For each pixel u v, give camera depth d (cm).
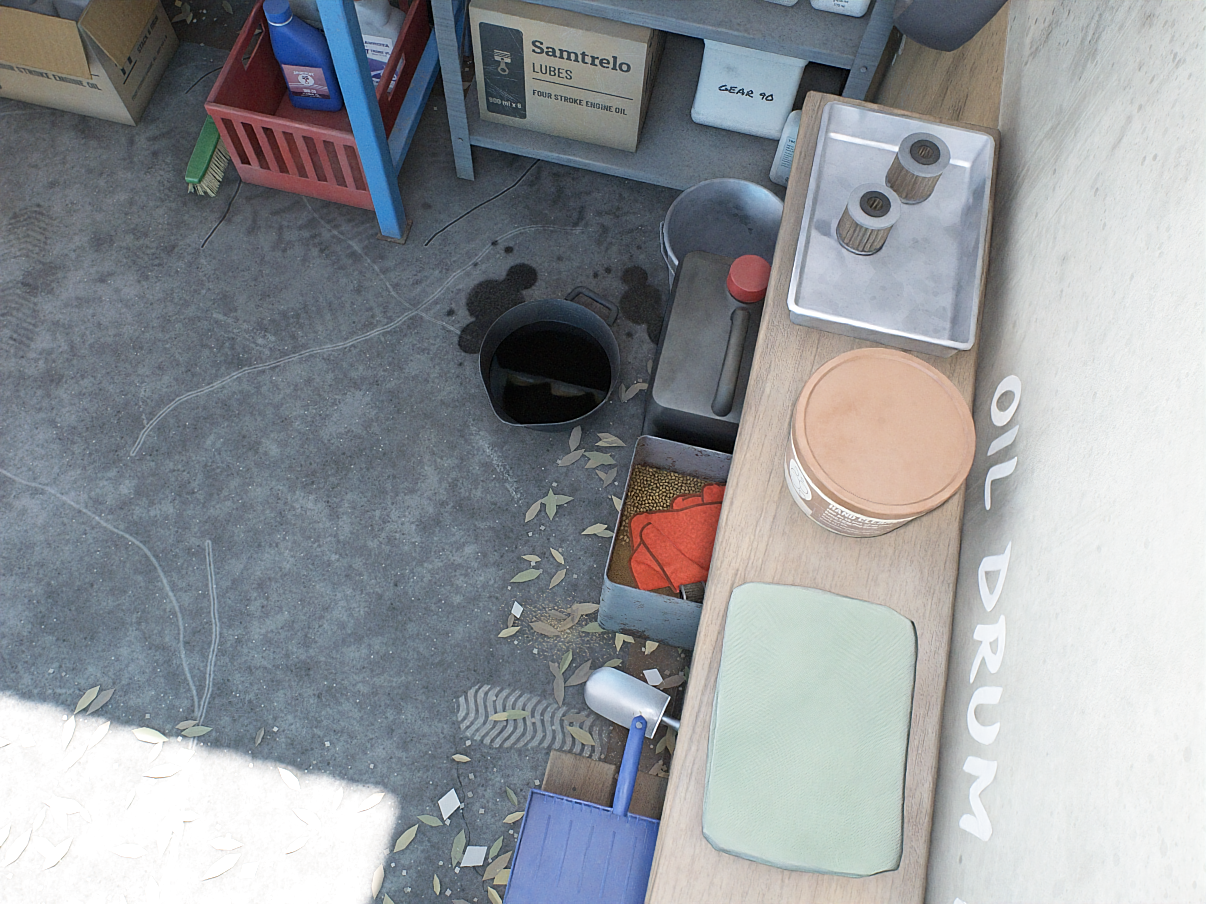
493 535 170.8
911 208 75.6
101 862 148.9
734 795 57.7
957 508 66.6
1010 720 52.2
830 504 60.8
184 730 156.6
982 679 57.3
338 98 200.7
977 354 71.4
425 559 168.7
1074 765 44.3
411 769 155.7
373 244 192.1
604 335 181.5
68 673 159.2
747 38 150.9
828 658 61.0
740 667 60.7
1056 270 60.7
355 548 168.9
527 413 178.3
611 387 178.4
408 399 179.9
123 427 175.7
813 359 70.5
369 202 192.4
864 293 72.5
